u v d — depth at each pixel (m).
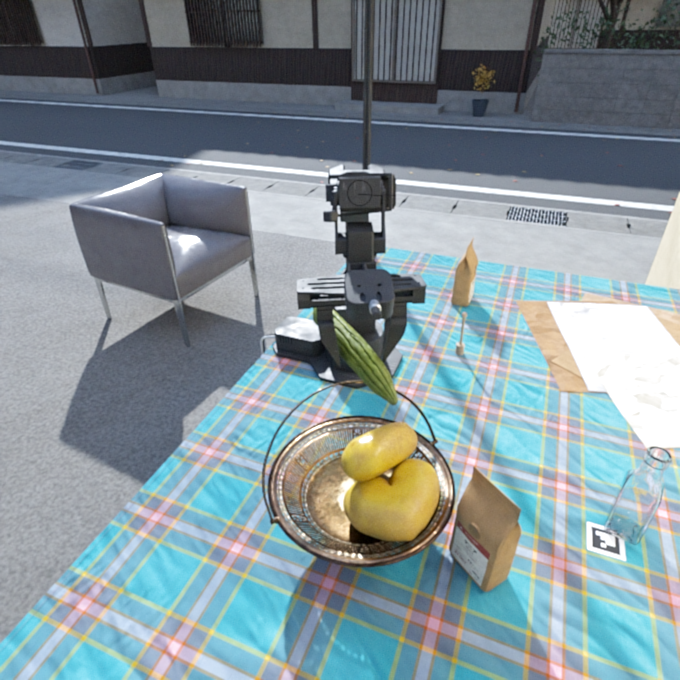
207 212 2.911
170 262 2.475
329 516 0.703
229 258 2.868
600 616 0.646
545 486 0.823
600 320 1.252
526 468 0.856
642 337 1.184
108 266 2.711
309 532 0.652
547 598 0.667
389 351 0.610
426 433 0.930
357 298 0.470
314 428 0.796
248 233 2.988
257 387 1.052
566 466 0.859
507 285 1.427
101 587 0.688
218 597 0.674
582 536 0.744
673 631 0.629
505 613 0.651
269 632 0.635
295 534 0.637
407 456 0.692
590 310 1.295
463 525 0.665
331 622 0.644
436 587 0.681
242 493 0.819
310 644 0.622
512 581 0.687
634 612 0.650
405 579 0.692
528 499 0.802
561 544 0.734
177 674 0.596
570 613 0.650
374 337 1.058
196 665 0.604
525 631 0.632
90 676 0.595
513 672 0.593
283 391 1.039
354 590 0.679
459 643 0.621
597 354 1.126
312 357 1.125
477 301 1.350
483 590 0.673
